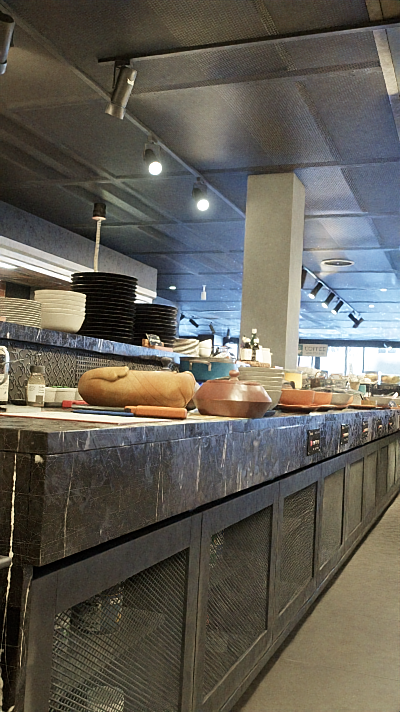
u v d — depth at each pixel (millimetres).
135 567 1202
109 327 2791
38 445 894
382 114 4065
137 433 1135
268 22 3123
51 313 2434
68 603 999
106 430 1036
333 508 3096
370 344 19509
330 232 7243
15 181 6391
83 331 2797
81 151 4987
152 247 9045
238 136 4976
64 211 6735
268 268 5219
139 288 9231
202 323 17123
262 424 1838
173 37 3627
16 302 2206
